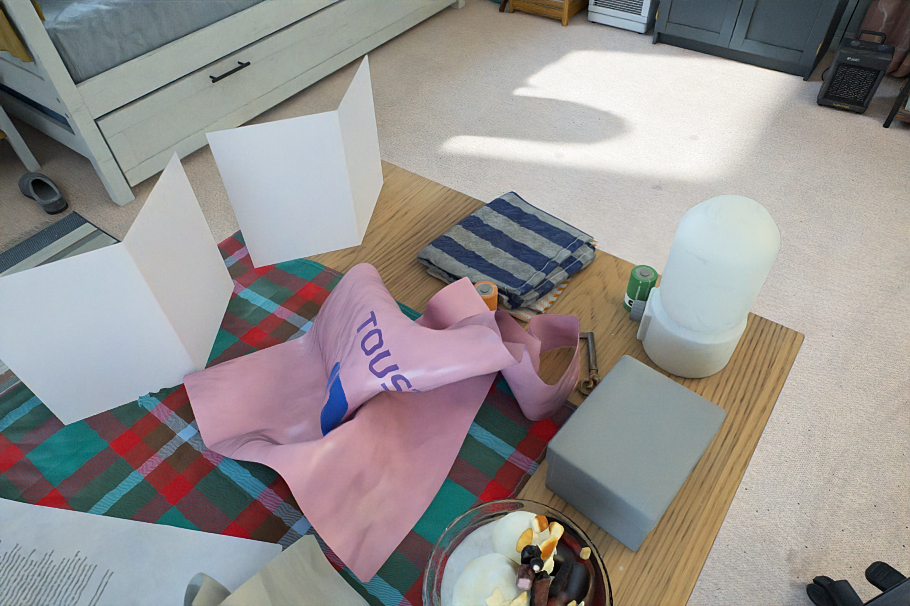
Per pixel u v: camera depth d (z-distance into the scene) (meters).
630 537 0.453
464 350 0.468
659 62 2.597
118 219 1.995
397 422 0.533
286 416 0.556
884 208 1.878
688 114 2.300
